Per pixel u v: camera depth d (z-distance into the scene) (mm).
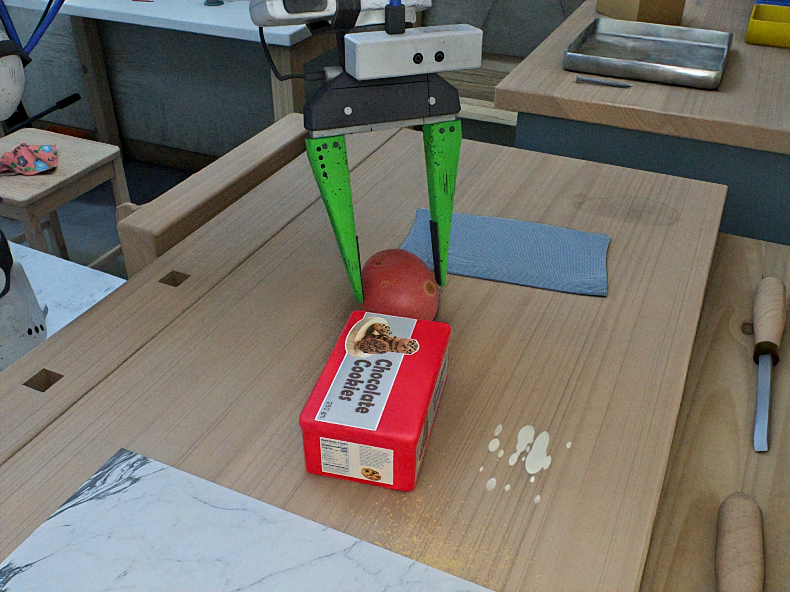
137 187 2813
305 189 867
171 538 467
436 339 555
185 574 446
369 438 479
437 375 528
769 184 910
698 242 771
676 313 668
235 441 538
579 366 608
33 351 621
